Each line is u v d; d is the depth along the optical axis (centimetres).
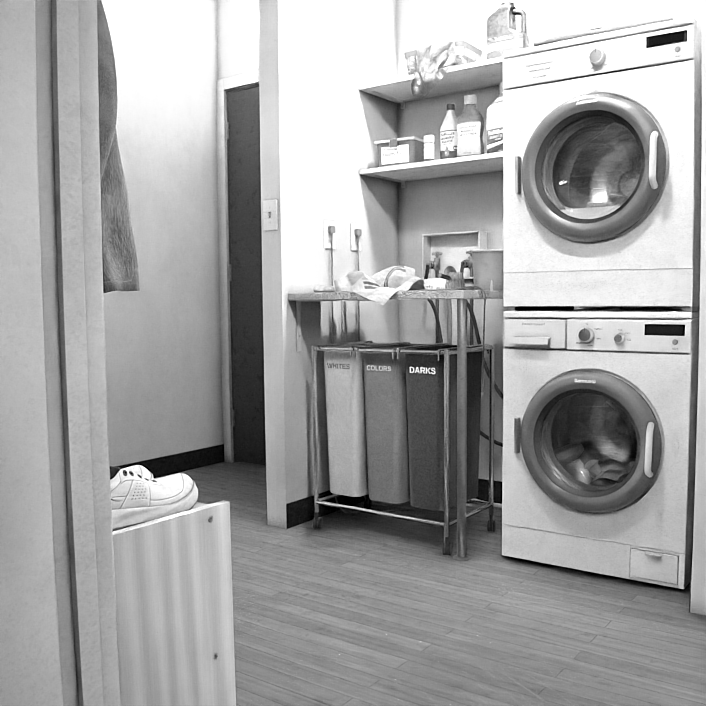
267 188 299.4
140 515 122.3
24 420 85.0
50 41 89.7
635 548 244.3
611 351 241.7
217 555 130.7
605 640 201.8
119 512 119.7
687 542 232.6
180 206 404.2
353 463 296.2
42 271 90.5
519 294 256.5
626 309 279.6
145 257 387.7
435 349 296.4
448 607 225.9
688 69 220.2
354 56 329.0
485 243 334.3
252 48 404.9
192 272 412.9
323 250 317.9
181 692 125.2
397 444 284.3
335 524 312.1
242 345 424.3
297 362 307.8
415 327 359.4
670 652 193.8
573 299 245.9
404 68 352.5
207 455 426.5
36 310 85.6
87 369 94.8
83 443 94.7
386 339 356.9
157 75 388.0
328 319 322.3
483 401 341.9
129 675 116.7
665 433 232.1
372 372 286.8
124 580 115.4
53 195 91.2
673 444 230.9
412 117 352.0
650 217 229.9
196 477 398.2
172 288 402.4
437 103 344.1
